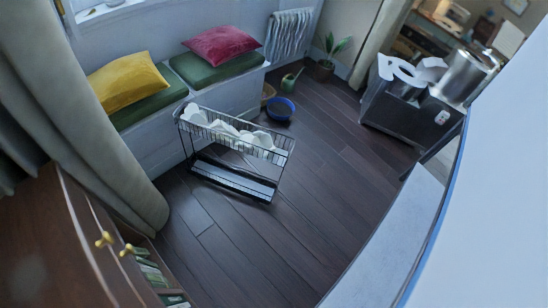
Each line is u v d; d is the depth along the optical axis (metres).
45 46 0.232
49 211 0.283
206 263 0.958
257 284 0.943
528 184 0.235
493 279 0.194
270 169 1.307
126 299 0.293
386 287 0.793
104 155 0.472
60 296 0.219
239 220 1.106
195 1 0.948
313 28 1.864
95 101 0.412
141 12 0.785
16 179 0.323
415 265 0.439
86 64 0.759
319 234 1.129
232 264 0.977
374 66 1.362
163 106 0.861
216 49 0.945
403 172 1.402
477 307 0.186
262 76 1.258
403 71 1.416
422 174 1.183
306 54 2.090
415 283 0.367
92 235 0.338
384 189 1.359
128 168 0.594
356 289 0.778
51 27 0.235
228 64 1.027
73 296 0.226
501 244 0.223
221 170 1.220
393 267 0.846
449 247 0.348
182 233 1.015
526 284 0.140
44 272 0.229
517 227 0.211
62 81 0.292
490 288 0.189
